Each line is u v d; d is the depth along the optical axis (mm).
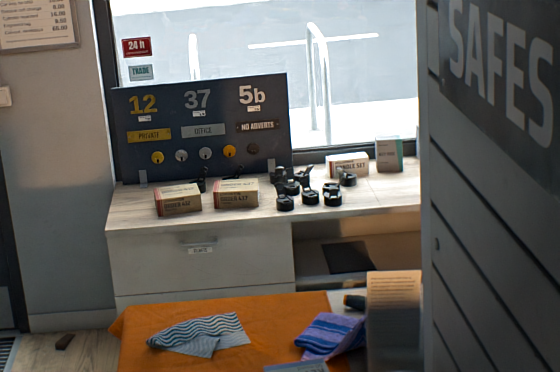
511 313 935
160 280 3188
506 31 824
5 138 3460
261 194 3296
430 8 1132
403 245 3395
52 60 3363
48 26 3320
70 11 3301
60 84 3390
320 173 3442
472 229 1034
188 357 1790
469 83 958
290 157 3482
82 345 3566
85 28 3323
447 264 1167
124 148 3490
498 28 846
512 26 807
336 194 3092
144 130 3463
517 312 899
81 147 3462
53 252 3597
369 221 3506
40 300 3663
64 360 3470
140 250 3155
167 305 2004
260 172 3504
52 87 3394
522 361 898
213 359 1774
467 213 1049
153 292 3203
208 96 3418
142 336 1889
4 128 3448
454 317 1157
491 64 877
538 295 833
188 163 3501
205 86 3407
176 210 3192
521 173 848
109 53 3436
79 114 3423
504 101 849
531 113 779
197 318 1904
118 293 3208
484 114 915
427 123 1205
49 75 3381
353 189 3249
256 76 3390
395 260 3282
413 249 3354
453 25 999
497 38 852
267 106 3424
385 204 3086
